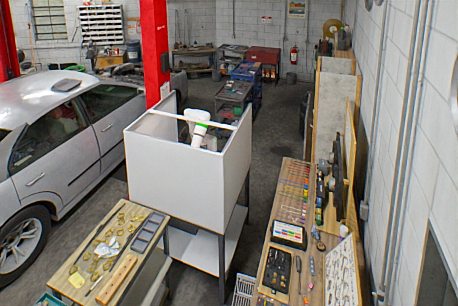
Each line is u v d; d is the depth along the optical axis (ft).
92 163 11.007
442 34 3.079
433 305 3.237
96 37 23.280
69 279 6.032
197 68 24.375
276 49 22.807
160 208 7.960
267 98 20.317
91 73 17.025
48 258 9.175
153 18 10.423
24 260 8.747
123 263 6.230
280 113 18.171
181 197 7.574
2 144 8.606
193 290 8.188
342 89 8.782
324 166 8.784
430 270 3.175
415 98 3.613
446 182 2.762
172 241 8.910
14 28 22.860
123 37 23.940
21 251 8.778
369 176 6.602
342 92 8.799
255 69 17.725
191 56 25.467
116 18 23.848
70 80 12.118
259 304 5.441
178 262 8.982
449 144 2.745
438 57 3.119
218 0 24.670
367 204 6.528
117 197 11.613
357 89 8.610
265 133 15.979
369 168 6.314
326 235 6.868
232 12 24.378
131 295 6.708
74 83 11.897
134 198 8.295
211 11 24.921
